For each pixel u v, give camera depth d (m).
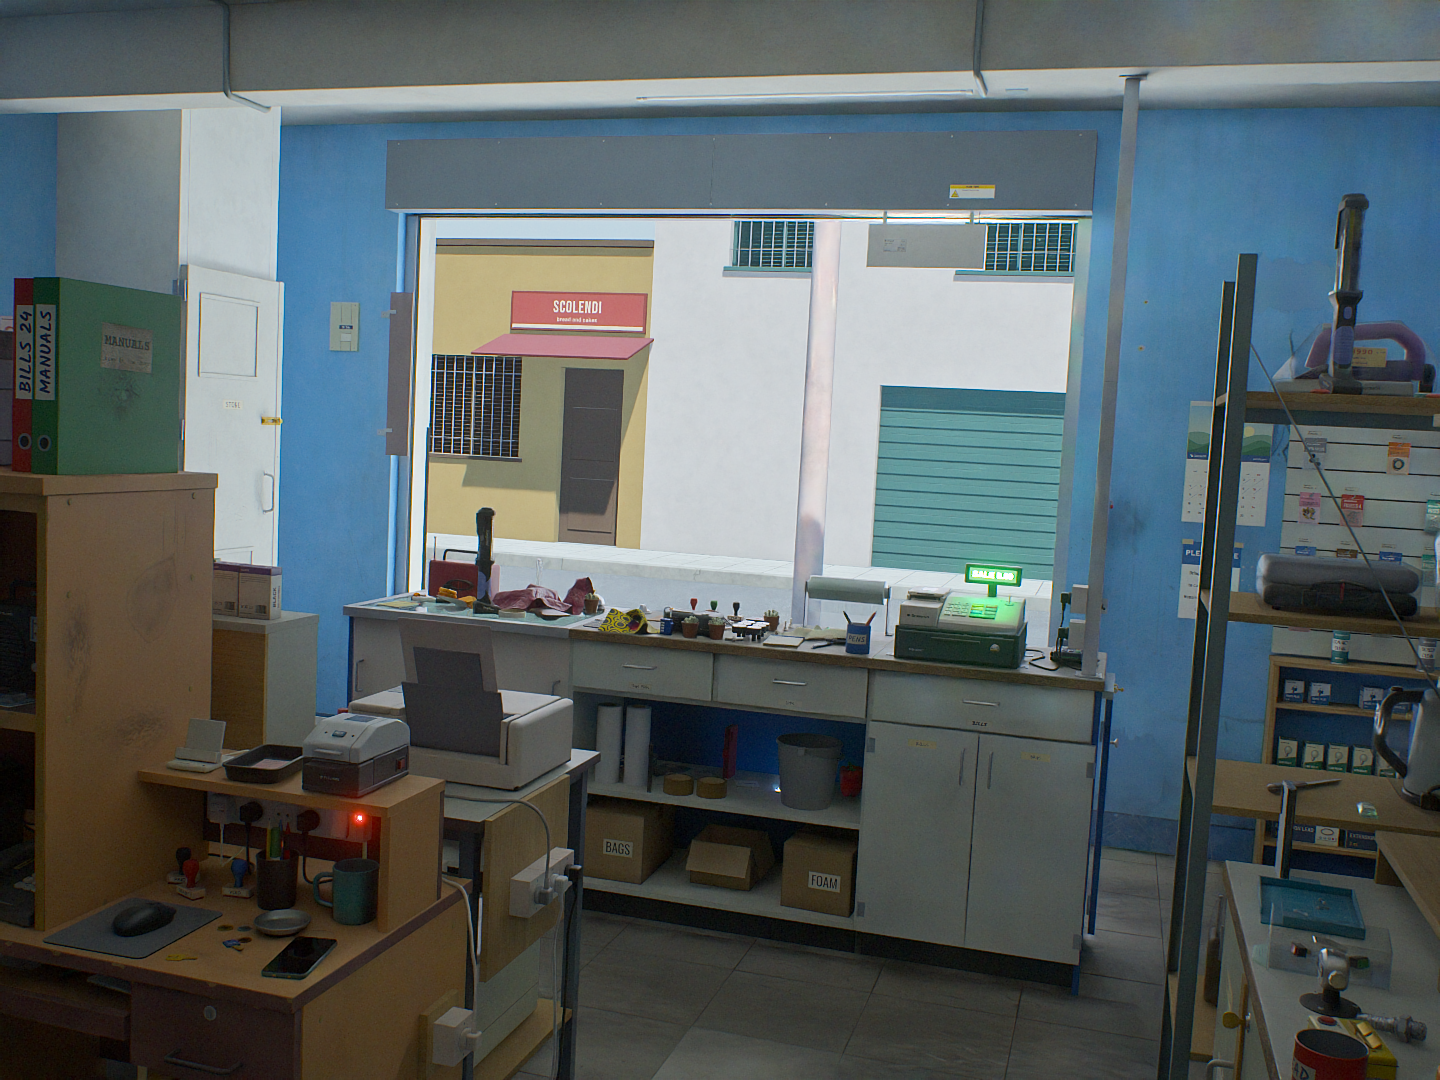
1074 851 3.813
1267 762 4.993
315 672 2.835
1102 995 3.865
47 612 2.130
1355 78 3.551
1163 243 5.120
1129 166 3.673
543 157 5.698
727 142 5.462
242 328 5.417
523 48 4.067
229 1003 2.027
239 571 2.735
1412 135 4.848
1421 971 1.809
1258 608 2.402
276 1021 2.004
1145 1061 3.457
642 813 4.308
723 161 5.472
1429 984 1.764
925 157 5.236
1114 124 5.143
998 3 3.657
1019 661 3.888
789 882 4.142
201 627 2.498
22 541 2.636
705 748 4.629
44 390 2.175
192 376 5.148
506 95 4.239
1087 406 5.241
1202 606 2.705
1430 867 1.996
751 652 4.033
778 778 4.510
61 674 2.168
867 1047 3.461
